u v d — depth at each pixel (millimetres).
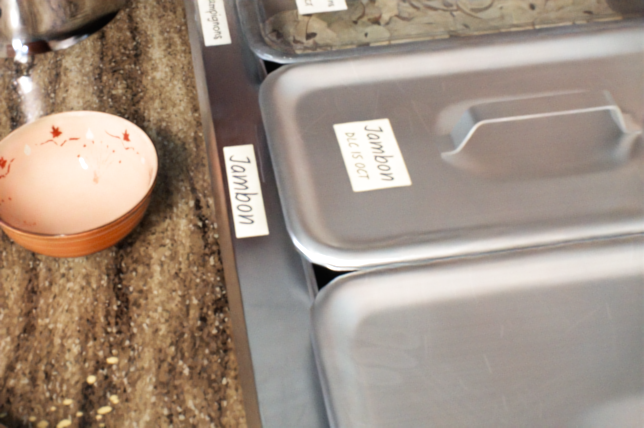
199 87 797
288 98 624
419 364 473
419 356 477
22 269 821
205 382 732
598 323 488
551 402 456
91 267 820
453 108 616
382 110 616
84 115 862
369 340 485
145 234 846
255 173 594
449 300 502
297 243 526
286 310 516
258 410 473
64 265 823
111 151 870
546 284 507
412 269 507
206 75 668
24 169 856
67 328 774
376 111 615
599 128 603
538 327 488
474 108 579
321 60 642
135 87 999
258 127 626
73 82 1008
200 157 917
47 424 710
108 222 760
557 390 460
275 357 494
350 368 468
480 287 505
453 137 589
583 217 538
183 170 905
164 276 810
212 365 743
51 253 778
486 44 649
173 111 969
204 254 827
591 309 495
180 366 744
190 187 888
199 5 731
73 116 862
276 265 540
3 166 835
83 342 763
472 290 505
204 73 672
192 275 810
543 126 606
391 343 483
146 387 731
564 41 651
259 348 499
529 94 623
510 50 647
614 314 492
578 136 598
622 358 472
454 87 630
